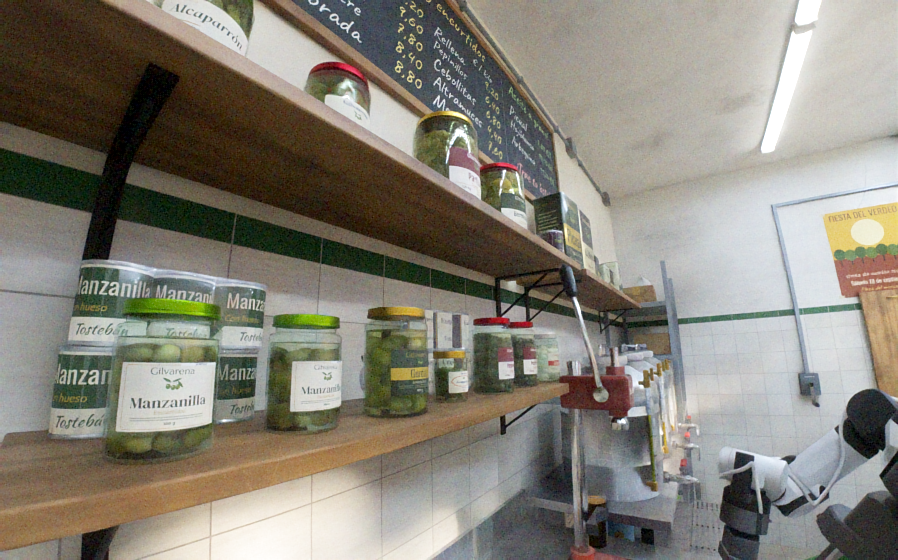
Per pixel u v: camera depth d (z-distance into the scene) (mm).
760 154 2296
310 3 628
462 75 1103
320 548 511
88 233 341
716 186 2604
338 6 689
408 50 876
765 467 612
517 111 1470
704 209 2636
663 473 1021
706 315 2521
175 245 419
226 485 223
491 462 946
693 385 2493
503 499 970
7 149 293
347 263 646
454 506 791
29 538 141
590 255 1436
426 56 943
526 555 827
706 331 2502
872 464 1801
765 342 2266
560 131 2076
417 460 717
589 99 1821
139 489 184
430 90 935
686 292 2629
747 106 1811
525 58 1550
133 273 321
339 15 688
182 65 255
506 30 1398
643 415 1005
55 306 315
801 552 1879
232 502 425
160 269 402
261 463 246
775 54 1439
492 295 1078
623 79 1665
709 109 1858
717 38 1384
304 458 274
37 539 143
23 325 293
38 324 302
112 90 271
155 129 331
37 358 298
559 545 865
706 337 2496
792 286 2203
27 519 142
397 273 752
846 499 1842
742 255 2435
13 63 228
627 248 2954
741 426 2264
